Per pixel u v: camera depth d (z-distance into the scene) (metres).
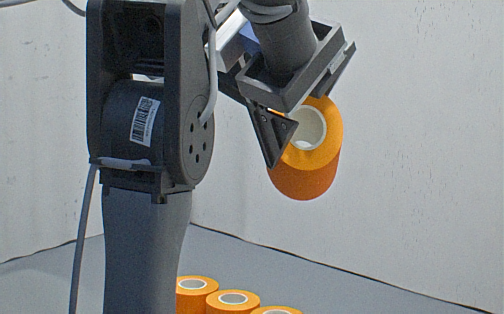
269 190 2.014
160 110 0.781
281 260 1.947
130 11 0.811
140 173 0.829
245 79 1.057
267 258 1.956
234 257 1.955
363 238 1.877
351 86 1.873
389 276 1.840
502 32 1.670
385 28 1.817
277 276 1.863
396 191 1.819
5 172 1.864
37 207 1.933
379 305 1.739
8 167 1.873
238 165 2.064
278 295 1.772
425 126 1.770
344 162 1.893
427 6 1.753
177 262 0.811
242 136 2.048
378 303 1.748
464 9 1.710
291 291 1.792
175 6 0.764
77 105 1.997
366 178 1.865
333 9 1.887
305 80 1.038
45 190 1.944
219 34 1.090
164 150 0.776
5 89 1.853
